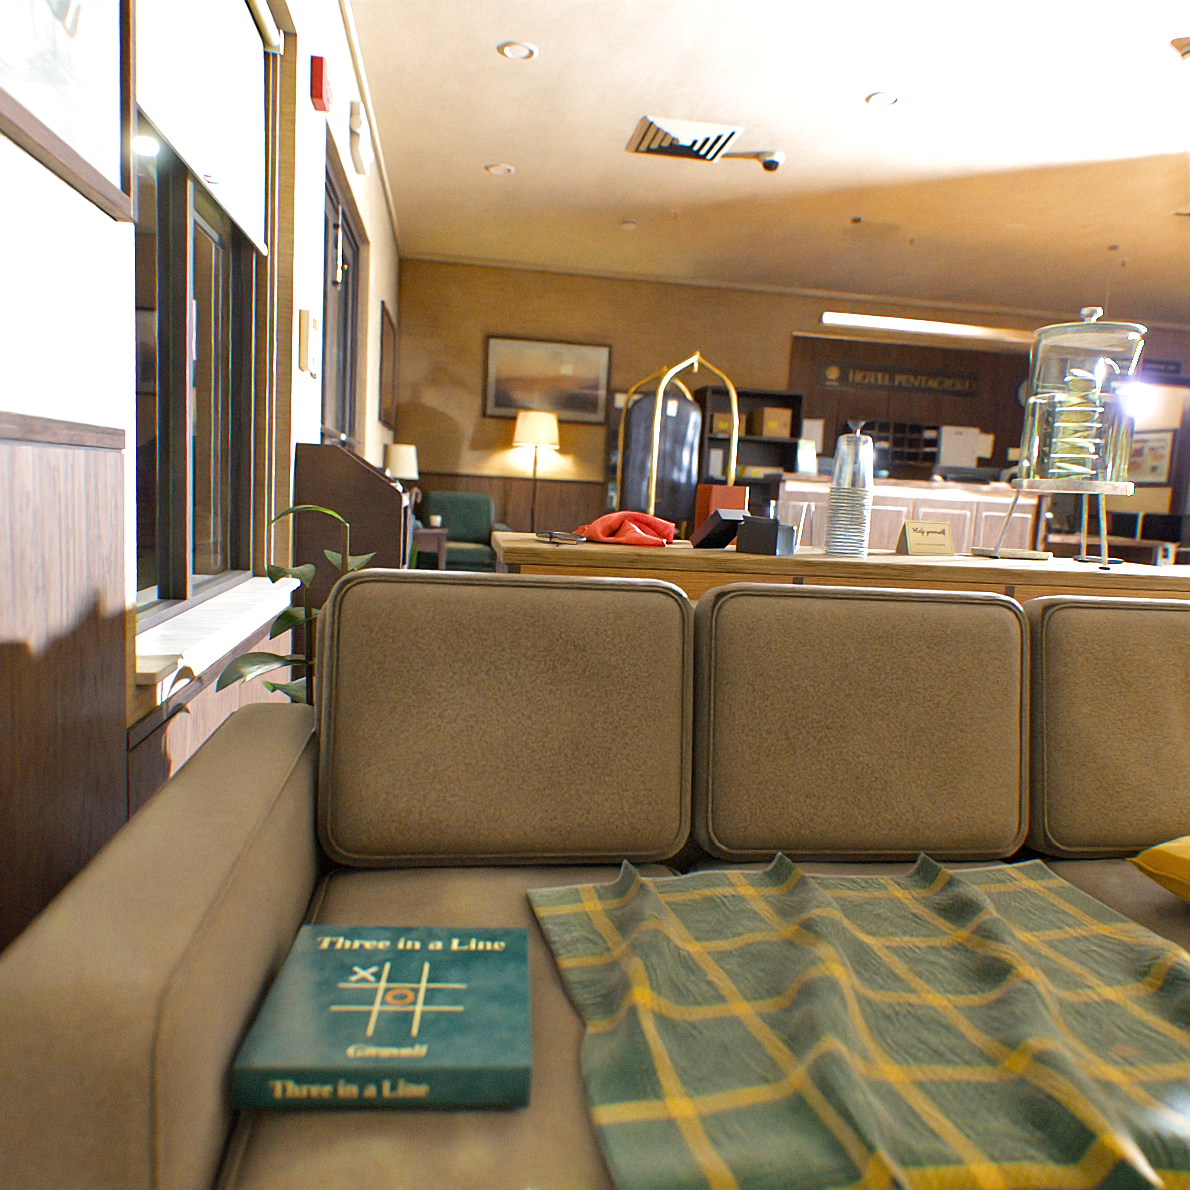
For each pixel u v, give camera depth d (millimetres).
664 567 1540
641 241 6692
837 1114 733
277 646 2627
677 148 4830
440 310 7498
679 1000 922
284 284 2716
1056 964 1033
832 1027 834
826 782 1283
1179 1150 735
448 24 3650
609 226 6352
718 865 1317
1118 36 3458
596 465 7858
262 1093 743
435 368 7550
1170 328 8503
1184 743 1389
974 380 8263
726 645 1292
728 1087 797
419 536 6355
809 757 1282
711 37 3637
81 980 632
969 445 8252
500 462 7729
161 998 643
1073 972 1017
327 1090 747
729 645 1291
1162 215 5476
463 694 1213
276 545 2807
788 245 6581
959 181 5093
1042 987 936
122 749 1385
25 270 1035
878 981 974
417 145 5003
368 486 2900
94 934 687
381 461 6299
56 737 1147
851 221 5864
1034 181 5029
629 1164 694
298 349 2837
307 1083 745
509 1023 819
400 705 1196
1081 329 1714
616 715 1242
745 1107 772
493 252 7255
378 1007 832
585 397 7758
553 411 7731
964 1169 702
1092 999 963
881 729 1303
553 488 7820
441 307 7496
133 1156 621
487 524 7493
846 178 5145
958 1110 774
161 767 1581
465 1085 757
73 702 1196
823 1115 752
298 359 2844
